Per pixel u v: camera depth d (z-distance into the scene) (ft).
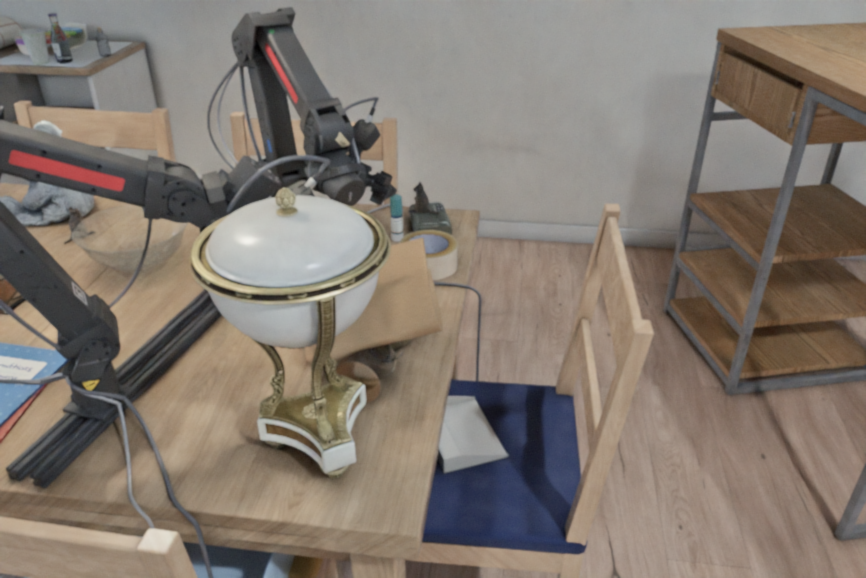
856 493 5.512
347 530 2.859
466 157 9.615
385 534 2.841
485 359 7.780
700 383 7.427
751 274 7.648
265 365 3.739
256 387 3.590
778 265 7.806
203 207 3.017
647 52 8.594
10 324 4.063
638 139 9.166
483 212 10.011
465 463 4.317
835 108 5.389
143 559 2.215
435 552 4.068
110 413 3.317
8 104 9.263
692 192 7.686
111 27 9.337
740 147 9.042
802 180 9.156
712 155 9.145
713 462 6.488
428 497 3.064
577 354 4.721
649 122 9.033
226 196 3.097
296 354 3.818
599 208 9.741
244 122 5.651
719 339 7.719
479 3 8.561
